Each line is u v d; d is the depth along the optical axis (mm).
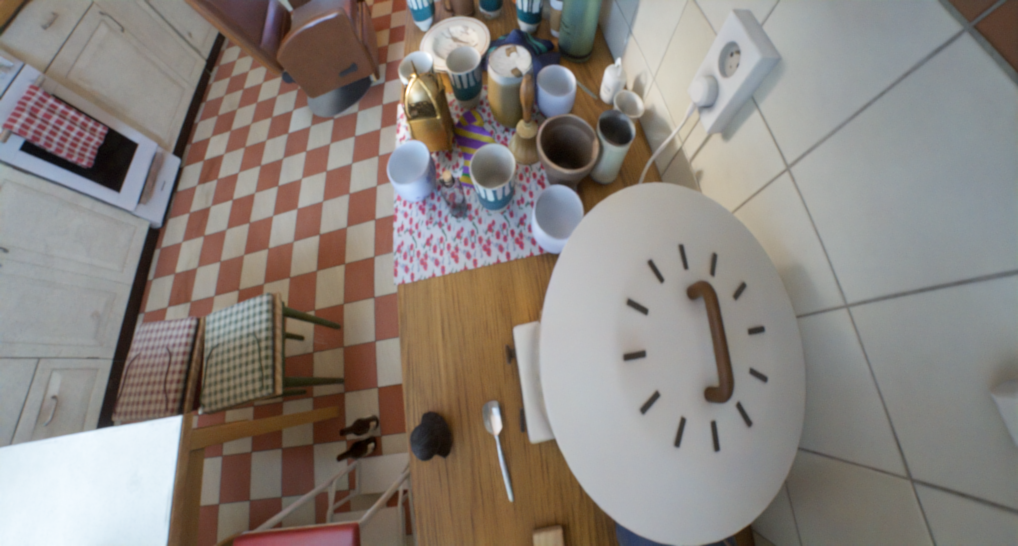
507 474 399
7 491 448
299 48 1259
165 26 1500
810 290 265
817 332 261
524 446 415
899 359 187
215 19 1022
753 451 200
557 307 245
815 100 230
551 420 222
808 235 261
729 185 370
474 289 483
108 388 1129
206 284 1366
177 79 1574
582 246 260
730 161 360
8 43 871
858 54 188
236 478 1093
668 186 284
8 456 469
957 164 143
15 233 867
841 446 240
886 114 177
